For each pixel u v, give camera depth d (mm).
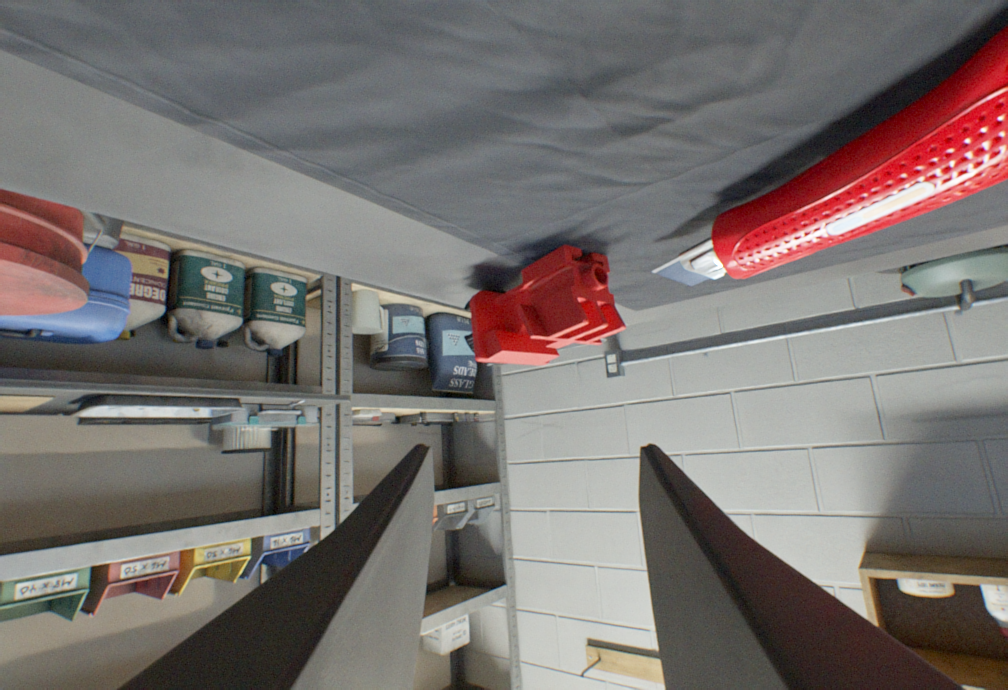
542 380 2262
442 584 2327
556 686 2029
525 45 126
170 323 1393
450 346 2223
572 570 2053
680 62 135
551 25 120
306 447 1938
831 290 1630
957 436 1404
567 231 234
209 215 200
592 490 2046
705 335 1853
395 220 215
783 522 1627
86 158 159
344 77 132
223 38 117
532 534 2189
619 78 139
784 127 167
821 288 1648
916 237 276
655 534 79
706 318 1859
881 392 1517
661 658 77
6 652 1231
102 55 120
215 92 134
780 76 143
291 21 114
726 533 62
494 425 2393
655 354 1959
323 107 142
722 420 1779
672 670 72
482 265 274
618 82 141
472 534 2388
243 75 129
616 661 1875
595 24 121
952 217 252
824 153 184
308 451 1941
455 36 121
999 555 1322
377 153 166
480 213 212
